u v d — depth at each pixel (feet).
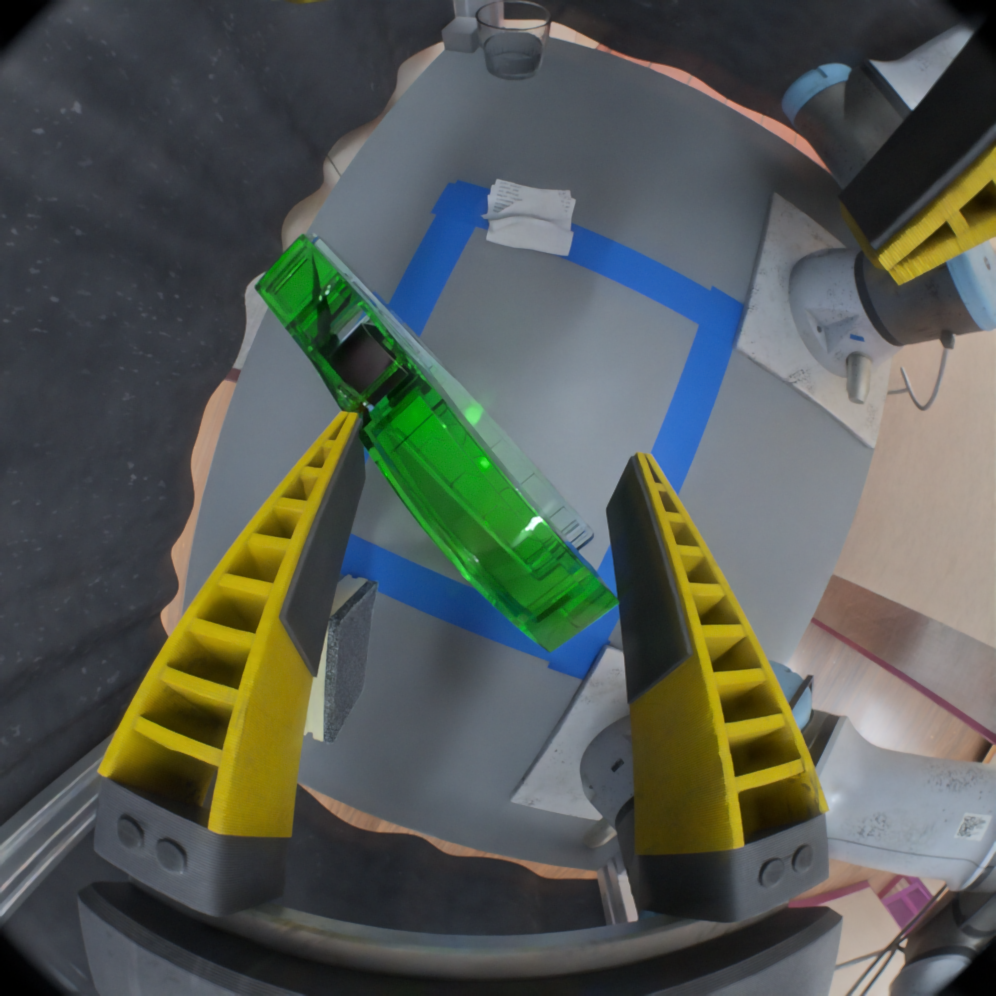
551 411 1.112
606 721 1.161
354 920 0.811
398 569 1.159
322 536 0.229
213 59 0.375
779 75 0.710
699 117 0.991
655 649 0.229
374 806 1.257
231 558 0.187
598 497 1.132
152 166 0.457
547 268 1.073
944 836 0.180
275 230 1.022
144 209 0.543
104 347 0.602
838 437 1.100
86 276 0.458
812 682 0.589
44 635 0.555
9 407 0.392
